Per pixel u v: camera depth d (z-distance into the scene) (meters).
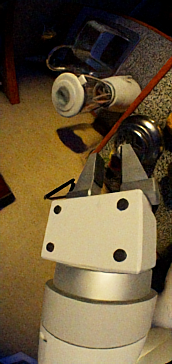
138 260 0.055
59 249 0.080
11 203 0.394
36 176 0.468
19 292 0.291
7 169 0.433
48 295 0.064
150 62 0.427
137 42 0.398
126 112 0.365
